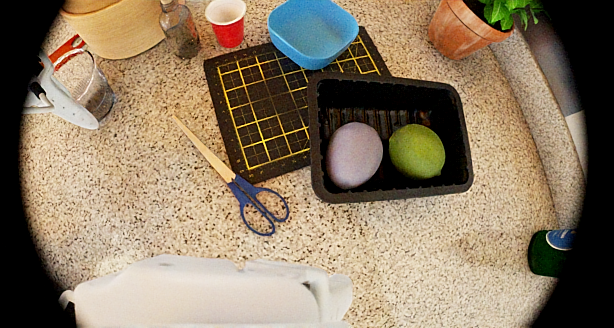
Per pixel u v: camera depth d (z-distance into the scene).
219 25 0.261
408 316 0.258
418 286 0.268
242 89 0.296
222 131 0.281
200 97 0.291
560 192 0.309
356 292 0.259
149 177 0.260
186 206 0.259
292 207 0.274
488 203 0.307
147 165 0.263
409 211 0.289
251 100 0.294
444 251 0.282
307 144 0.290
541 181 0.333
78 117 0.150
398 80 0.261
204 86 0.295
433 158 0.241
